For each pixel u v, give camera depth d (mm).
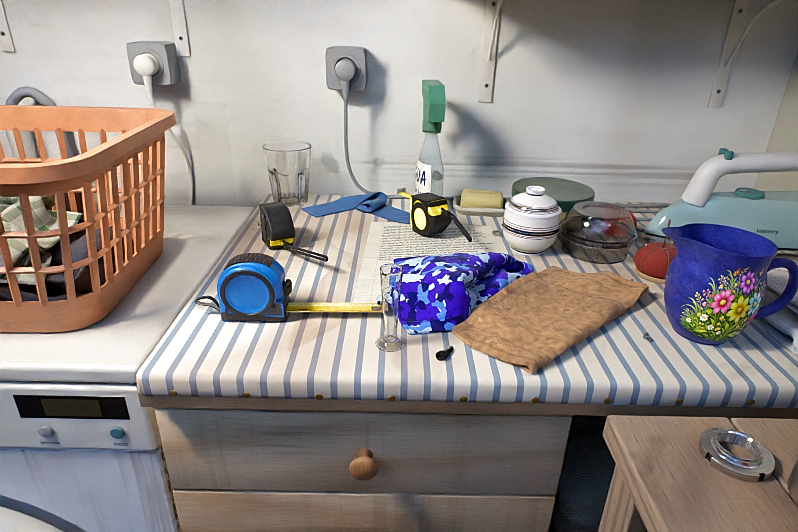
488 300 664
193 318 649
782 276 698
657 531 434
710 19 973
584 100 1034
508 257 738
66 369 608
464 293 634
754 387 558
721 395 561
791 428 531
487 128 1056
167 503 702
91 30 979
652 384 558
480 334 618
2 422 638
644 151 1077
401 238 887
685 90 1026
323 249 841
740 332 611
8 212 724
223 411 600
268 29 979
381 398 562
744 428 529
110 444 653
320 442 619
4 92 1026
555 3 961
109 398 622
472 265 682
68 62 1003
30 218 578
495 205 985
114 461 670
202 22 974
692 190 838
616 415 541
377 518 673
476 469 638
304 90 1025
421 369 568
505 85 1022
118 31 980
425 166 952
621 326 657
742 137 1065
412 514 670
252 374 555
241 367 564
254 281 617
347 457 629
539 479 645
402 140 1066
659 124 1054
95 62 1003
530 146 1072
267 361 574
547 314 658
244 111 1042
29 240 588
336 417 603
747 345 626
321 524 678
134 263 765
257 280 617
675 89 1025
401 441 619
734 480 469
